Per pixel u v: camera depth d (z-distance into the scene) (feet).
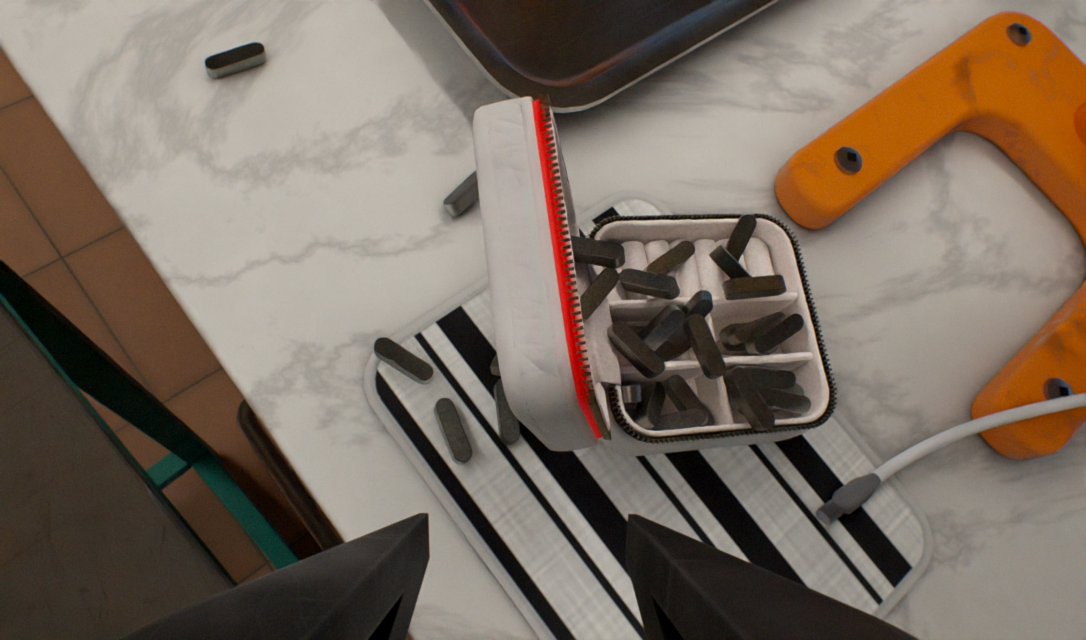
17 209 3.974
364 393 1.011
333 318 1.037
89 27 1.110
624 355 0.984
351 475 0.971
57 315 1.761
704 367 1.001
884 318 1.232
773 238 1.128
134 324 3.899
